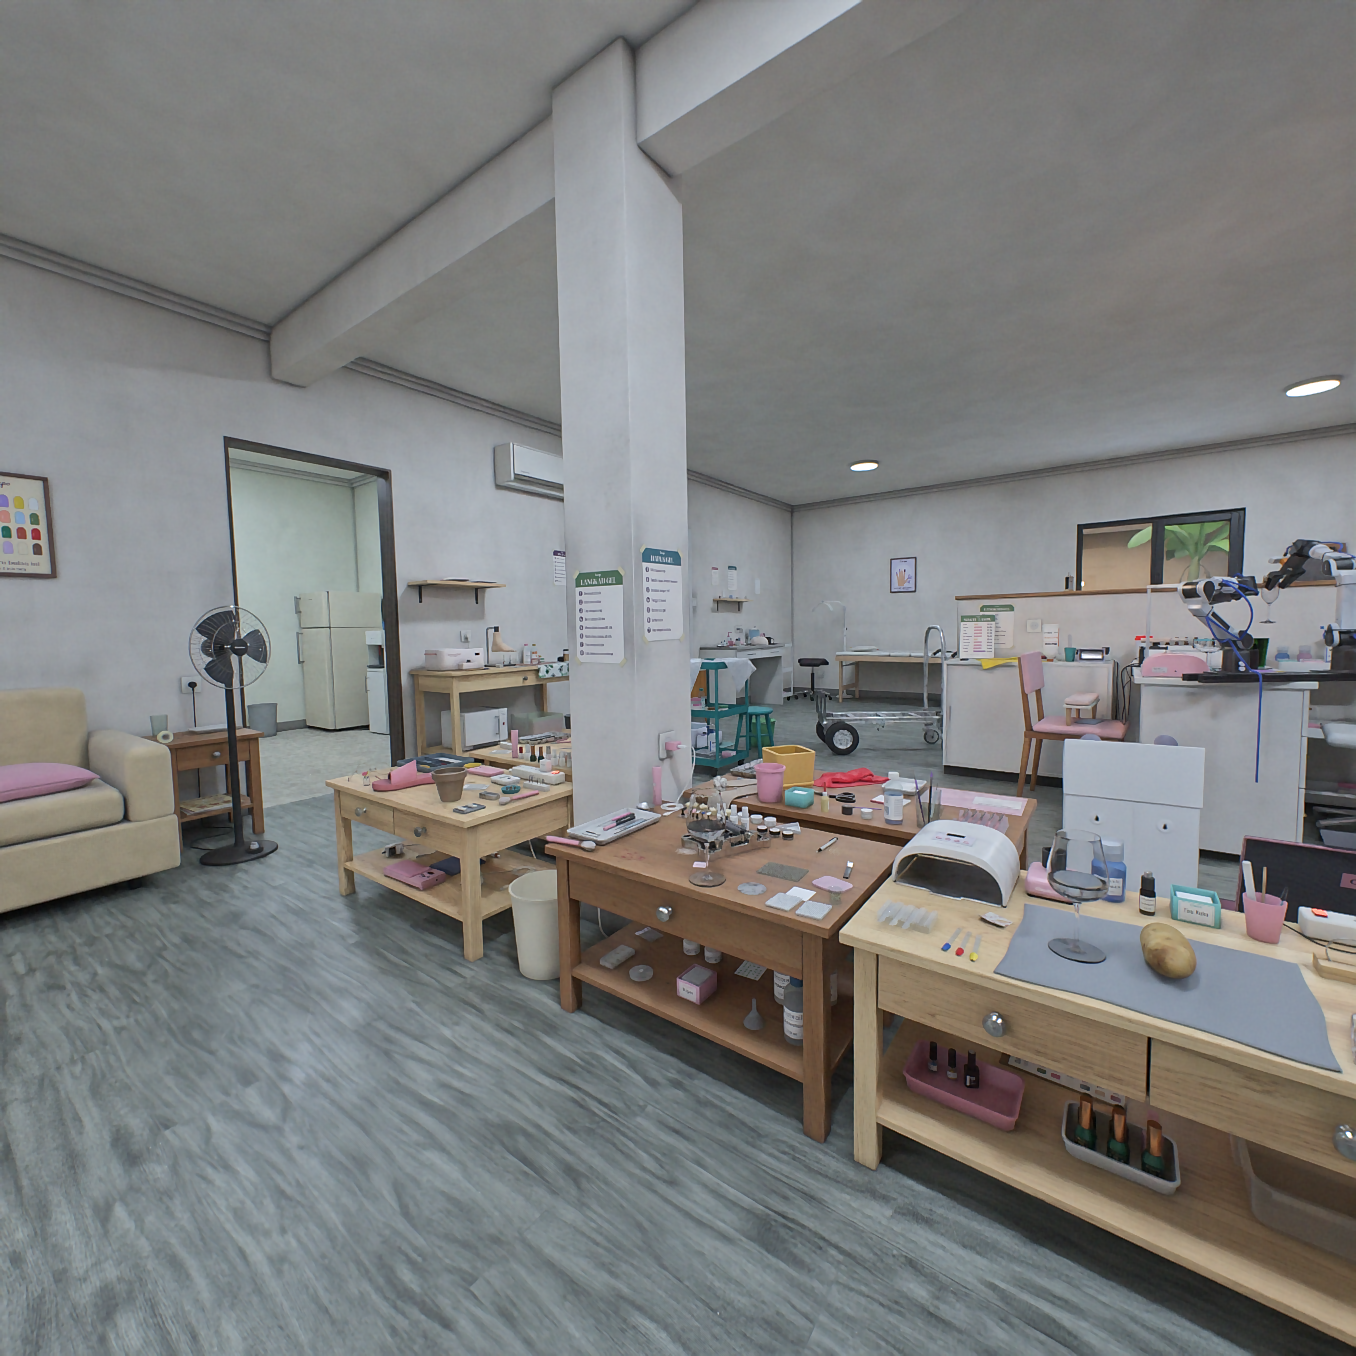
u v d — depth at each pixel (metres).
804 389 4.474
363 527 6.835
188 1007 1.657
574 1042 1.488
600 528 1.950
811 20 1.503
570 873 1.570
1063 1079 1.188
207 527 3.247
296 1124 1.254
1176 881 1.821
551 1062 1.420
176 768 2.821
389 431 4.032
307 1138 1.219
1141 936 0.998
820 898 1.247
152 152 2.176
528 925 1.735
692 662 4.101
